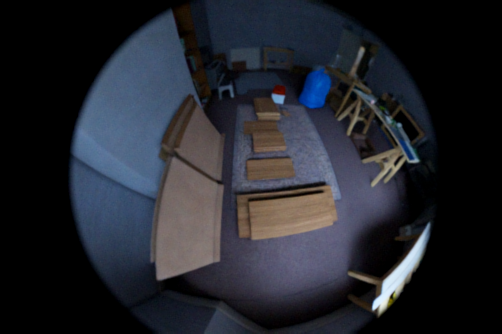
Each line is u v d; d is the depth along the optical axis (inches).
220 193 39.21
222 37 67.56
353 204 37.21
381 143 54.75
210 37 64.61
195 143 32.12
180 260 18.44
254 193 40.17
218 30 58.75
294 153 47.49
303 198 35.00
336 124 58.66
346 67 86.37
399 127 26.76
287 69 109.63
